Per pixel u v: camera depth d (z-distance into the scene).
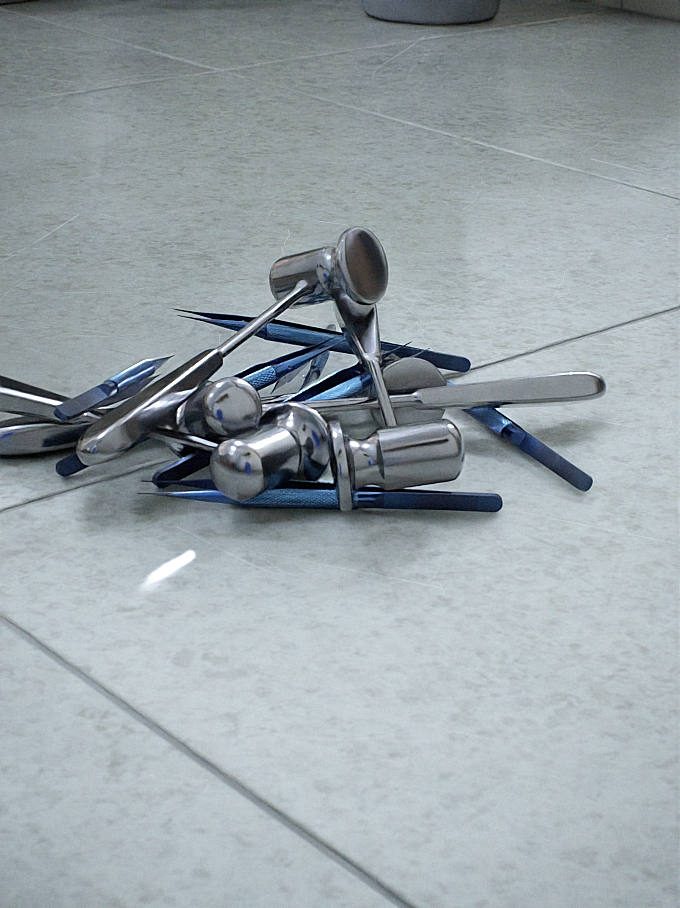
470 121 1.322
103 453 0.696
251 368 0.787
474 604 0.651
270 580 0.665
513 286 0.978
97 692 0.592
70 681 0.598
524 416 0.813
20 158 1.206
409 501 0.719
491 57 1.532
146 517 0.712
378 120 1.320
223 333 0.904
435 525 0.709
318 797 0.540
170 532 0.700
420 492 0.721
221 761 0.556
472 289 0.973
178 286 0.969
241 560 0.679
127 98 1.371
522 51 1.558
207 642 0.623
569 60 1.526
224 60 1.502
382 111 1.346
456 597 0.656
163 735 0.571
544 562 0.682
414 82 1.438
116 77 1.438
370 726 0.576
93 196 1.125
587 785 0.548
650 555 0.689
